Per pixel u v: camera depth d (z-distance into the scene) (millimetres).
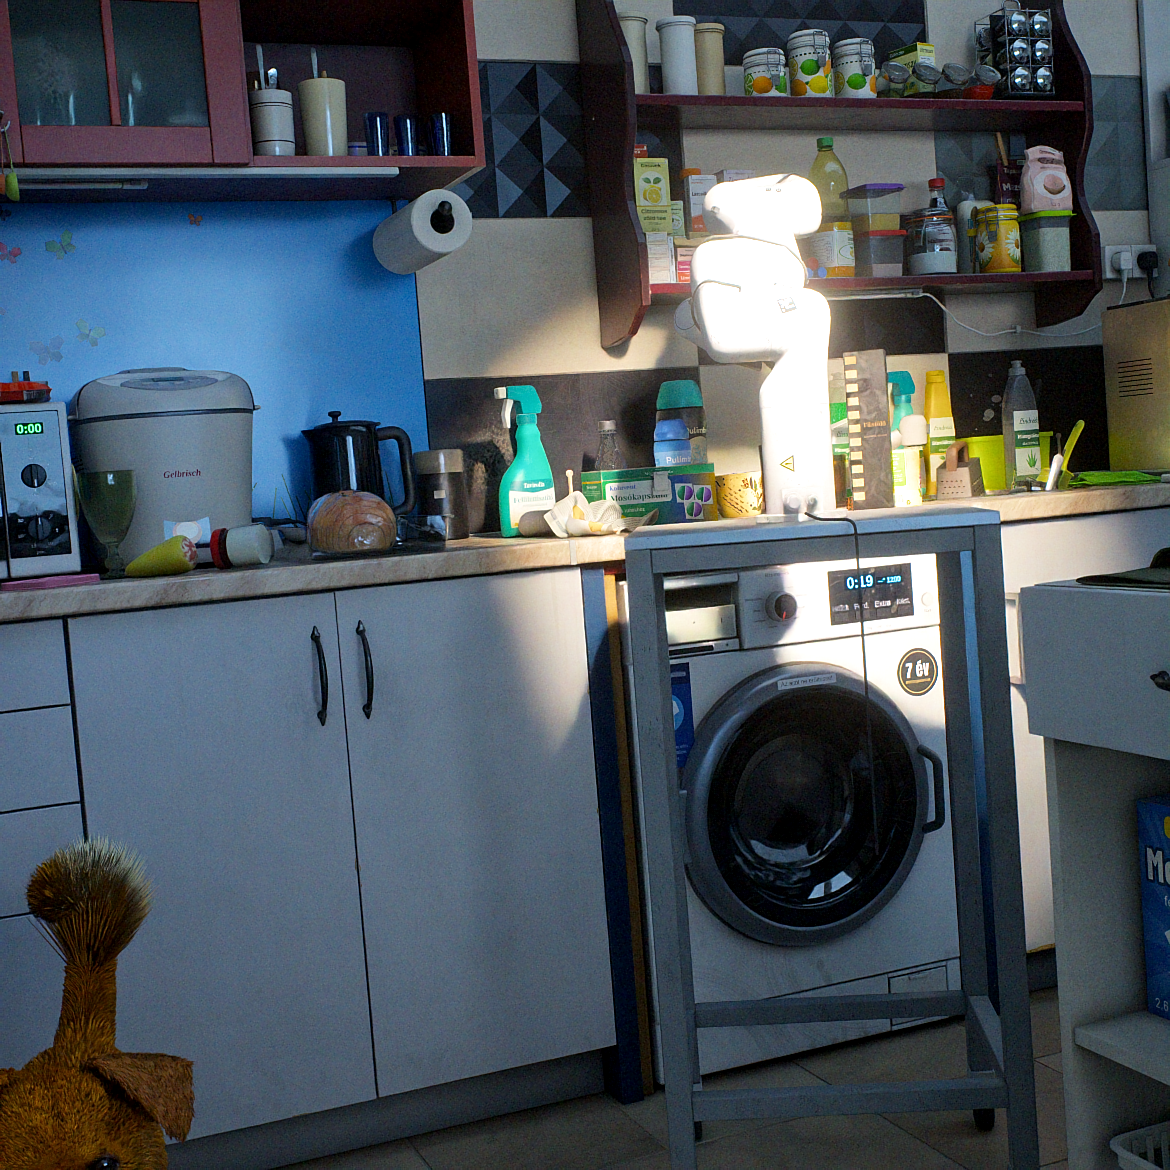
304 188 2839
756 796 3163
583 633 2574
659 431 3006
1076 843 1732
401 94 3017
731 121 3208
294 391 2967
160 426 2491
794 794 3205
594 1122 2568
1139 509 3011
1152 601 1529
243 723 2374
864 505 2810
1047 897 2934
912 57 3354
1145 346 3318
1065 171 3417
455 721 2497
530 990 2558
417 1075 2492
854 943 2789
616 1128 2538
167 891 2340
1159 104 3670
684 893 2439
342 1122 2521
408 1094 2560
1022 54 3347
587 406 3188
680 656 2652
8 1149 1302
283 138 2651
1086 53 3617
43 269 2796
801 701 2685
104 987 1842
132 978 2325
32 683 2261
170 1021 2347
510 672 2529
